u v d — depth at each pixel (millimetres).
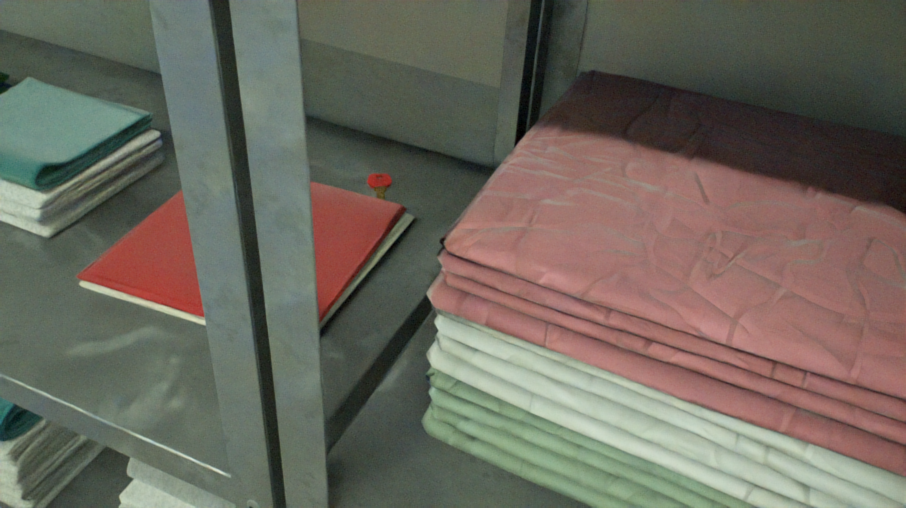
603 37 751
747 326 420
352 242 730
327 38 880
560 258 456
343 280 689
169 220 742
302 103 347
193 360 631
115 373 617
